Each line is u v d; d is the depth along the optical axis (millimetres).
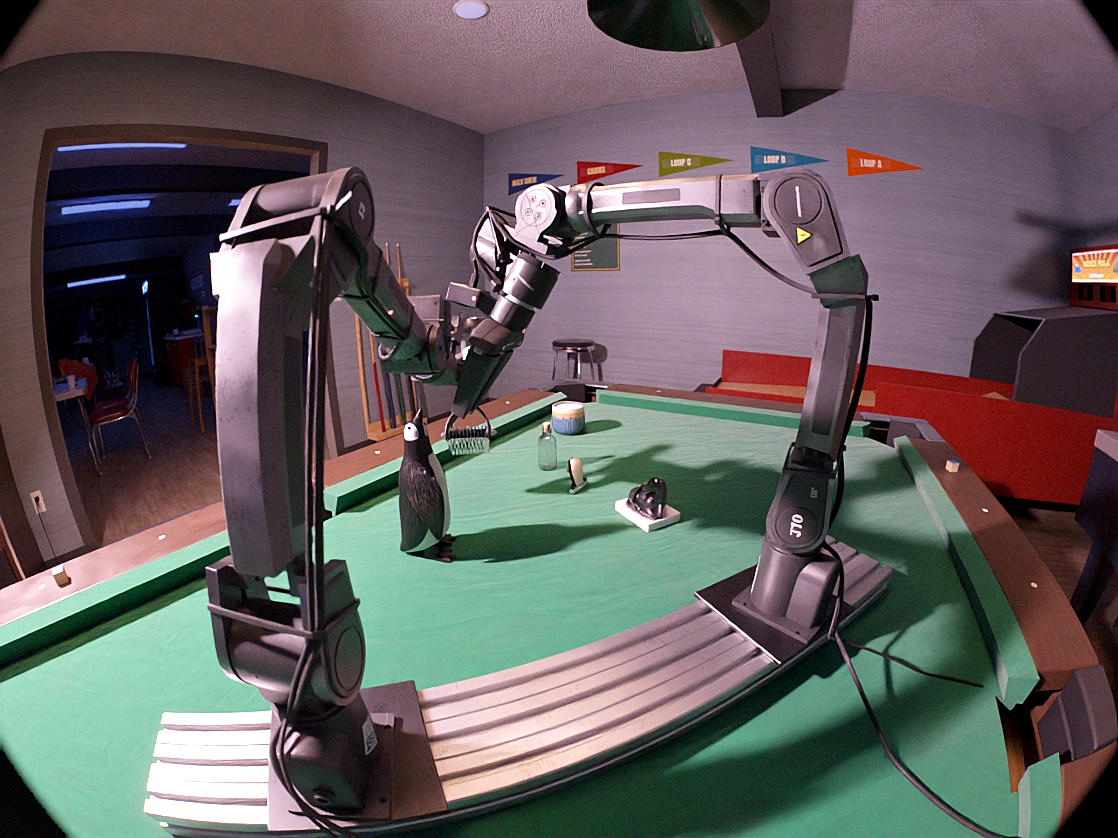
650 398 1374
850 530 621
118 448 2885
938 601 410
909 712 271
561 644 441
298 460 217
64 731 146
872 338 2563
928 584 449
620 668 359
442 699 320
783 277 397
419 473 559
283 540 198
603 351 3654
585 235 3486
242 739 231
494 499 793
